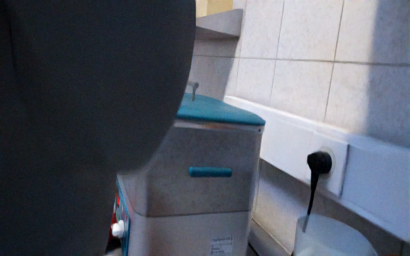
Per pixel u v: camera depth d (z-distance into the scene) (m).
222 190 0.560
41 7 0.064
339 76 0.610
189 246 0.548
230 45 1.044
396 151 0.452
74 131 0.091
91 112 0.085
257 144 0.579
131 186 0.543
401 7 0.503
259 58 0.878
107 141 0.096
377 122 0.530
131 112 0.098
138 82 0.094
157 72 0.101
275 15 0.816
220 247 0.579
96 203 0.150
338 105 0.609
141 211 0.506
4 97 0.090
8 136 0.100
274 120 0.724
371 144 0.490
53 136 0.096
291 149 0.664
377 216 0.475
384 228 0.464
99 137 0.092
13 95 0.090
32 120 0.094
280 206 0.759
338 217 0.596
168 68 0.107
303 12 0.716
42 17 0.065
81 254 0.148
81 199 0.138
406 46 0.491
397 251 0.489
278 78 0.790
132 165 0.117
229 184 0.564
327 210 0.622
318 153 0.547
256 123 0.565
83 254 0.149
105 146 0.096
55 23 0.067
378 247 0.517
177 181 0.516
